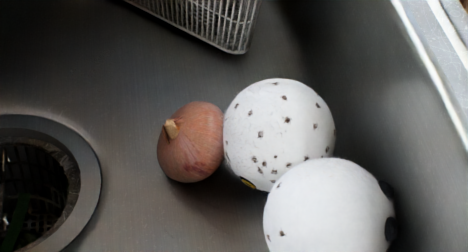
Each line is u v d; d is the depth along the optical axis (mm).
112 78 711
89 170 628
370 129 573
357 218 484
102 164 633
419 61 475
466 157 413
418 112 479
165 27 772
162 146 604
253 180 570
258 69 728
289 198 500
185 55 740
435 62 464
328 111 577
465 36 474
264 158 550
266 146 547
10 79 705
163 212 596
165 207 600
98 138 654
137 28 769
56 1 797
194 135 580
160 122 670
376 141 561
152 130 663
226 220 592
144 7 773
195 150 577
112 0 803
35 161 691
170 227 585
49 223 772
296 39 749
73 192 624
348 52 618
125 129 662
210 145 578
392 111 526
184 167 582
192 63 731
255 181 570
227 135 575
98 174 625
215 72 723
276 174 555
